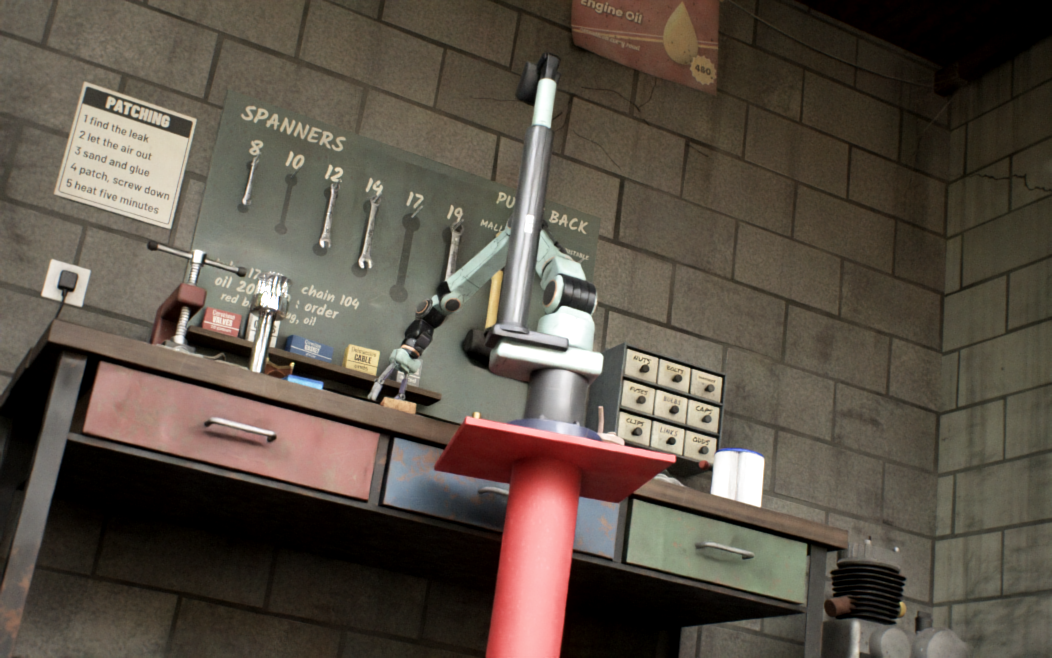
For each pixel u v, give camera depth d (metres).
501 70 3.583
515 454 2.317
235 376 2.399
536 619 2.224
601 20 3.763
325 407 2.460
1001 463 3.724
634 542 2.698
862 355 3.903
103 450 2.318
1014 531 3.615
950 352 4.020
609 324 3.546
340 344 3.178
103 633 2.814
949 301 4.080
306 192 3.231
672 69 3.832
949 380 3.989
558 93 3.646
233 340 2.987
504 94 3.569
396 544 2.754
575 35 3.697
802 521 2.871
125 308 2.993
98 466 2.442
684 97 3.835
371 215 3.260
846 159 4.055
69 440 2.282
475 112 3.516
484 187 3.453
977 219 4.067
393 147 3.363
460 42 3.546
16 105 2.992
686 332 3.650
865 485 3.796
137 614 2.853
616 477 2.370
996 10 4.098
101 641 2.809
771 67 4.008
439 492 2.538
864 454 3.823
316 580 3.039
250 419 2.411
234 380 2.397
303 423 2.452
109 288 2.988
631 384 3.350
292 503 2.517
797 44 4.078
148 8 3.186
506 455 2.331
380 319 3.238
